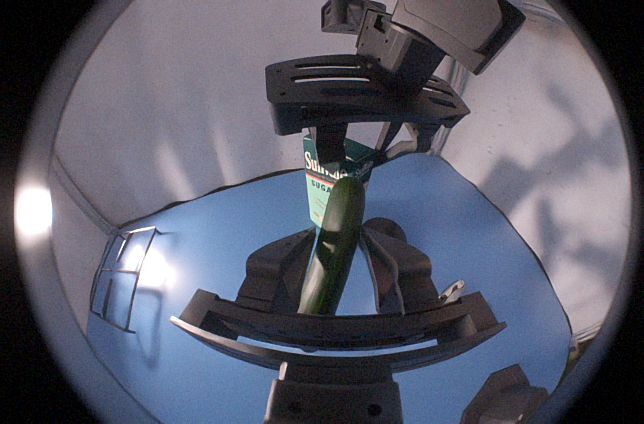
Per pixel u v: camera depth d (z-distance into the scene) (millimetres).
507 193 309
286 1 126
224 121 271
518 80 144
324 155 98
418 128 104
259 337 62
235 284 221
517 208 282
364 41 60
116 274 165
